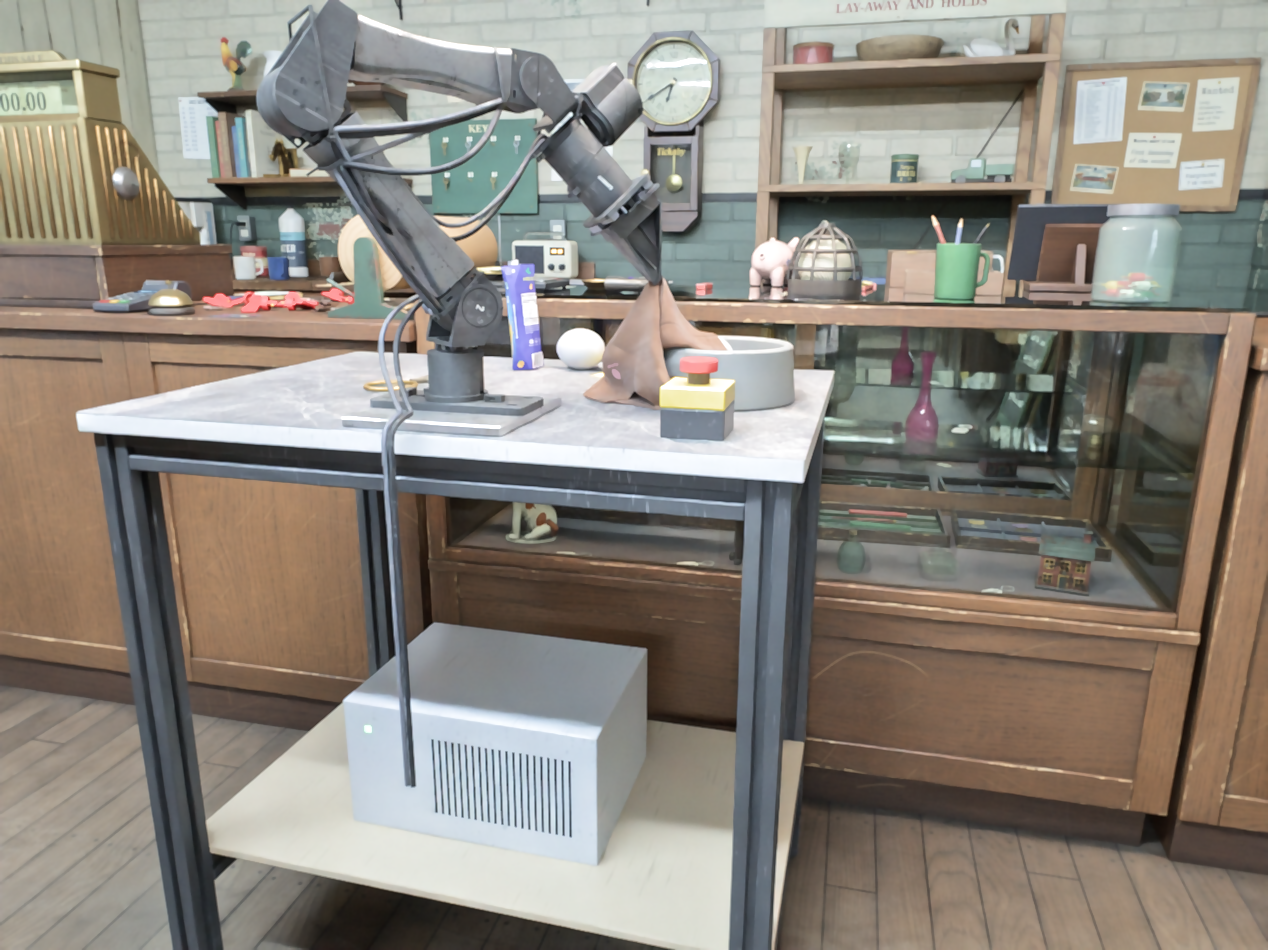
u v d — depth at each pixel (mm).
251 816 1312
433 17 3507
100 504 1957
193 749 1202
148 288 1968
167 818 1204
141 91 3842
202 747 1914
